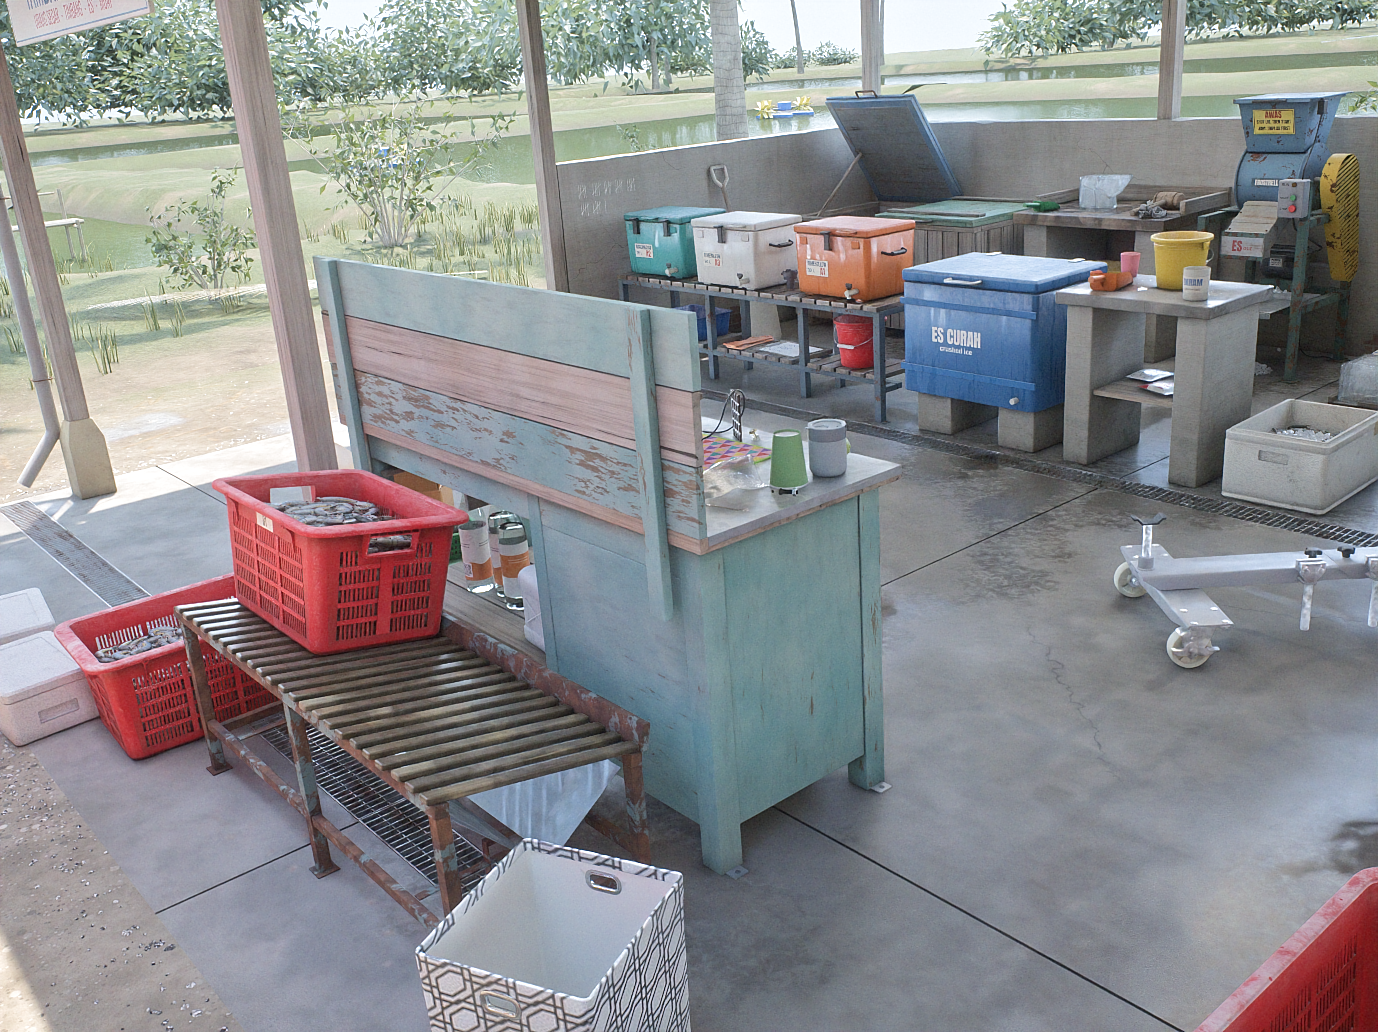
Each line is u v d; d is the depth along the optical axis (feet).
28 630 13.187
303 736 9.306
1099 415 17.288
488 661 9.912
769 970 8.298
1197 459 16.079
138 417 23.907
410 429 11.006
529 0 22.325
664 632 9.010
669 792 9.541
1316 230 21.677
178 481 19.760
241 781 11.049
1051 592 13.543
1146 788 9.956
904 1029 7.717
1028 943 8.364
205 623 10.334
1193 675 11.612
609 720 8.778
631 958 6.642
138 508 18.607
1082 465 17.385
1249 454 15.439
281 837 10.180
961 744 10.771
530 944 7.743
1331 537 14.407
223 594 12.817
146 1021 8.266
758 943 8.557
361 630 9.867
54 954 8.985
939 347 18.560
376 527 9.524
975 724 11.067
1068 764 10.360
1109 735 10.737
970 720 11.138
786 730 9.424
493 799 9.073
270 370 27.033
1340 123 20.923
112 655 11.946
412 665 9.693
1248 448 15.428
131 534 17.520
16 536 17.796
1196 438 16.001
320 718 8.636
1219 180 22.726
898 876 9.165
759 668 9.086
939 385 18.754
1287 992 5.774
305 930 9.037
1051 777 10.198
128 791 11.027
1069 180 25.014
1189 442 16.090
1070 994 7.896
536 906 7.749
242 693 11.921
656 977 6.959
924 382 18.959
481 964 7.276
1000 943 8.384
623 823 10.019
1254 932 8.308
